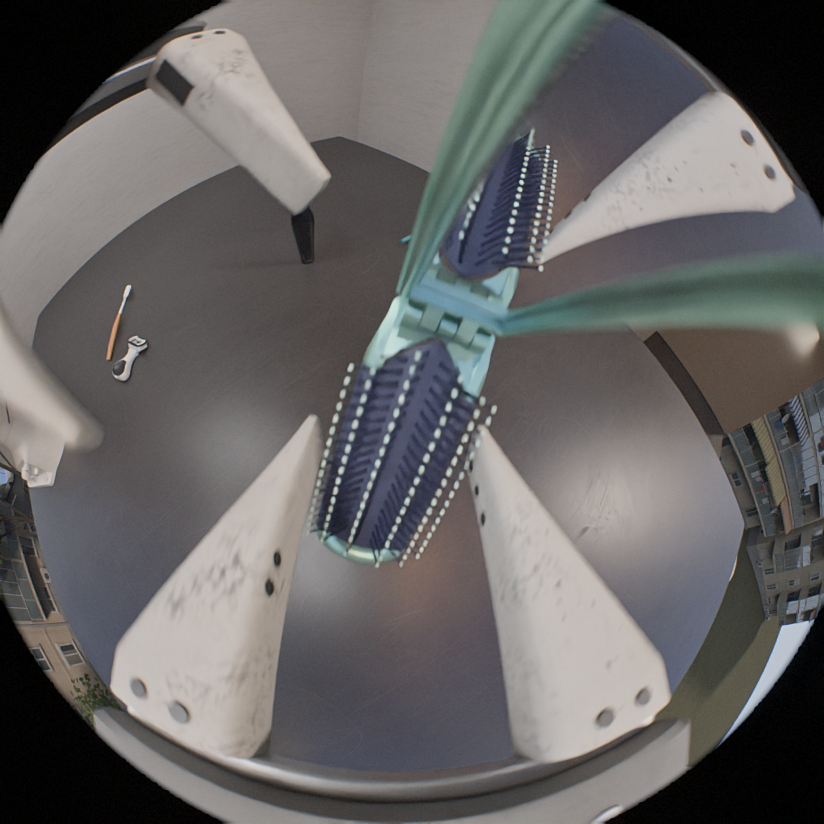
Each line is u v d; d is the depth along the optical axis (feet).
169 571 0.789
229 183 1.820
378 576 0.956
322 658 0.792
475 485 0.294
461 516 1.085
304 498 0.255
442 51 1.204
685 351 5.179
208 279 1.341
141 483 0.892
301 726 0.624
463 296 0.219
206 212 1.610
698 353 4.855
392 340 0.285
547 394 1.359
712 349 4.430
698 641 0.870
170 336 1.172
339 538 0.357
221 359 1.173
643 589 1.031
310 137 2.419
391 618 0.899
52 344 0.962
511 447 1.224
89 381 0.976
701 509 1.266
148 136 0.946
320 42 1.098
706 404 5.148
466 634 0.904
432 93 1.741
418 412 0.296
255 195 1.733
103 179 0.881
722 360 4.282
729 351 3.992
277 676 0.719
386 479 0.322
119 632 0.557
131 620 0.620
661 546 1.135
